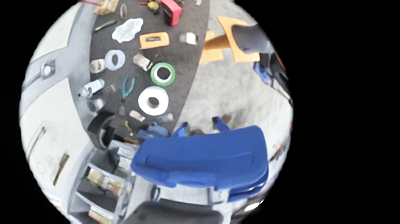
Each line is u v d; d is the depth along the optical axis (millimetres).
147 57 377
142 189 1158
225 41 342
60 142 280
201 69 1043
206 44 681
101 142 518
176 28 263
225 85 1071
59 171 188
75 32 160
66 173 271
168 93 478
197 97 1311
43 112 148
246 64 709
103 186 634
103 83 488
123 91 497
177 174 69
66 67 255
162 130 620
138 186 1193
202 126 1632
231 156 60
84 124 568
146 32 295
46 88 154
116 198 890
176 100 495
